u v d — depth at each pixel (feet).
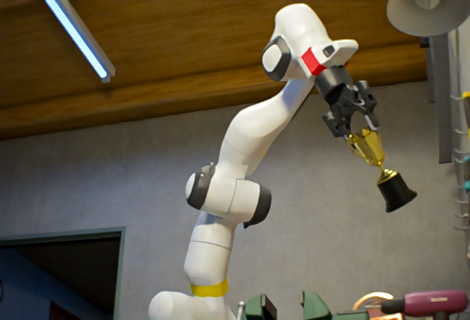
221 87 11.326
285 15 4.858
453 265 9.791
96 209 12.117
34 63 11.399
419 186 10.597
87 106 11.970
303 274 10.429
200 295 5.716
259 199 5.580
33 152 13.229
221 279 5.649
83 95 12.132
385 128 11.293
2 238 12.401
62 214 12.275
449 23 3.833
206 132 12.277
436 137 10.934
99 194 12.262
